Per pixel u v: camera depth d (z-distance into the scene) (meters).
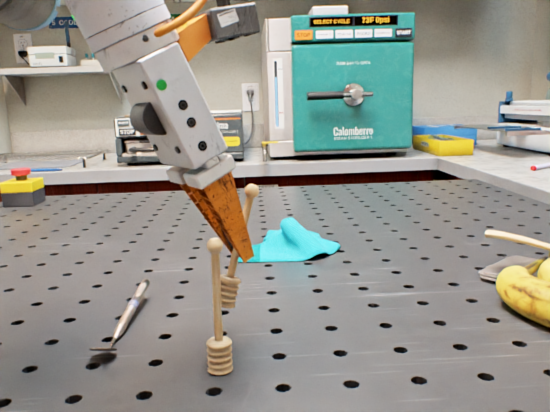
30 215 1.066
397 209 1.012
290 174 1.675
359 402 0.379
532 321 0.503
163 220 0.983
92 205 1.151
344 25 1.612
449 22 2.207
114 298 0.597
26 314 0.559
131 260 0.739
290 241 0.738
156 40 0.371
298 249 0.726
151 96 0.381
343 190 1.235
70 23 2.129
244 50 2.188
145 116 0.388
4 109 2.166
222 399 0.389
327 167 1.677
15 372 0.438
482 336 0.475
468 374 0.412
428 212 0.978
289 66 1.687
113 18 0.357
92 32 0.365
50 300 0.597
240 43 2.181
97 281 0.656
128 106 2.210
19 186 1.151
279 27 1.661
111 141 2.218
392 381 0.405
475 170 1.412
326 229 0.877
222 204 0.427
